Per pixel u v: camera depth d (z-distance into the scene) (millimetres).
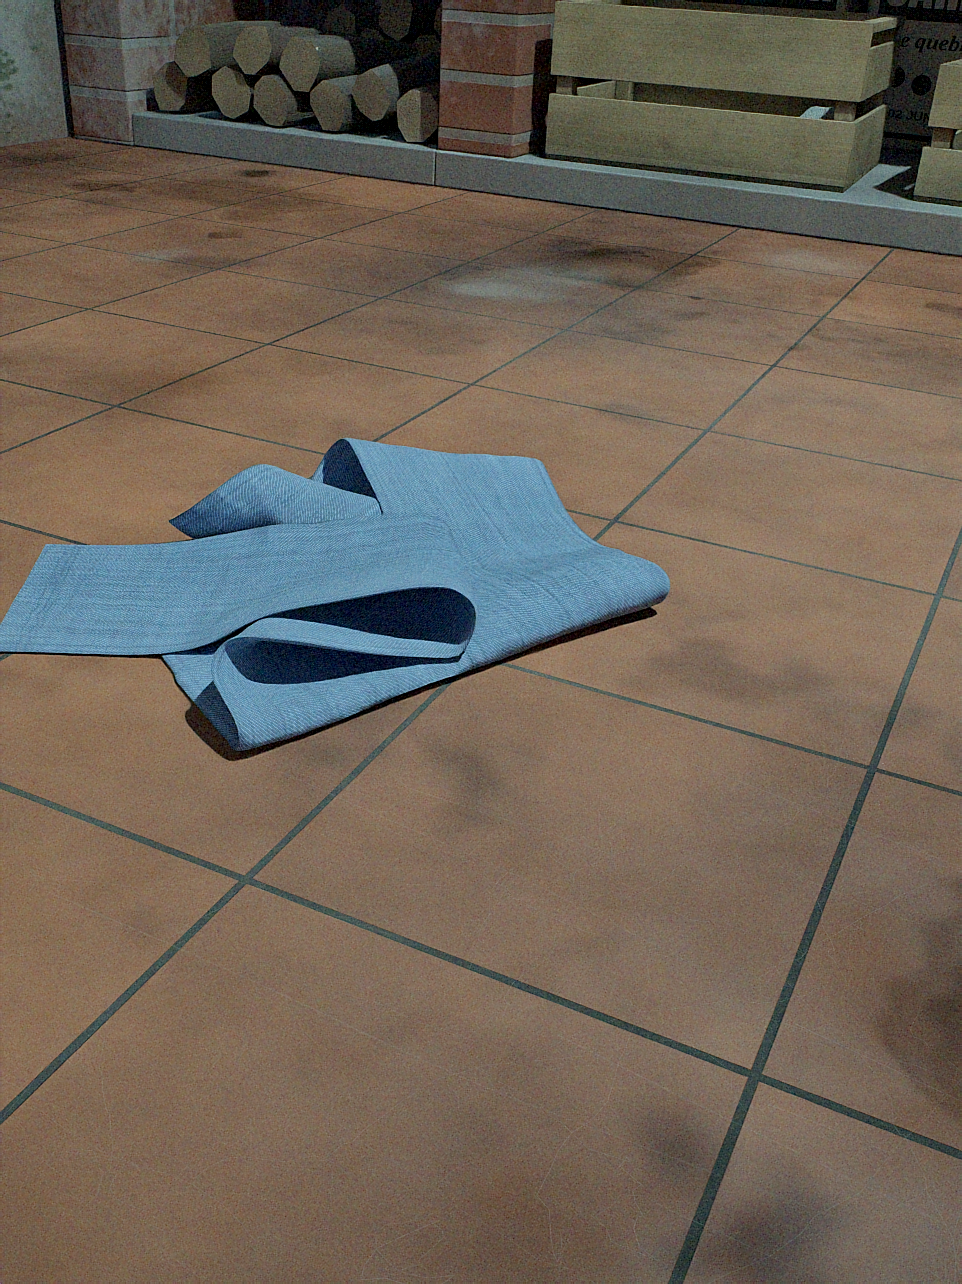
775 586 727
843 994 443
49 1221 352
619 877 493
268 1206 359
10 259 1329
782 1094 403
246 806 522
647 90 1964
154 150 2005
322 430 919
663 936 465
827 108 1807
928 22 1911
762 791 548
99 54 1982
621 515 807
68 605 662
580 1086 402
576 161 1768
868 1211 367
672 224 1665
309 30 1979
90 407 939
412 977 441
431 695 605
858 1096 404
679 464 891
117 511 776
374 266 1378
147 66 2016
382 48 2008
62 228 1473
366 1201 362
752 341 1182
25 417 914
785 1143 387
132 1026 415
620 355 1122
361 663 612
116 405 945
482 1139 383
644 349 1142
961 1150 387
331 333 1141
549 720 590
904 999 442
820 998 441
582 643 657
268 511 721
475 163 1789
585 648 652
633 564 686
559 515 790
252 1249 347
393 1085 399
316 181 1826
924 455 931
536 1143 382
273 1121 385
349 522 720
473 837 511
